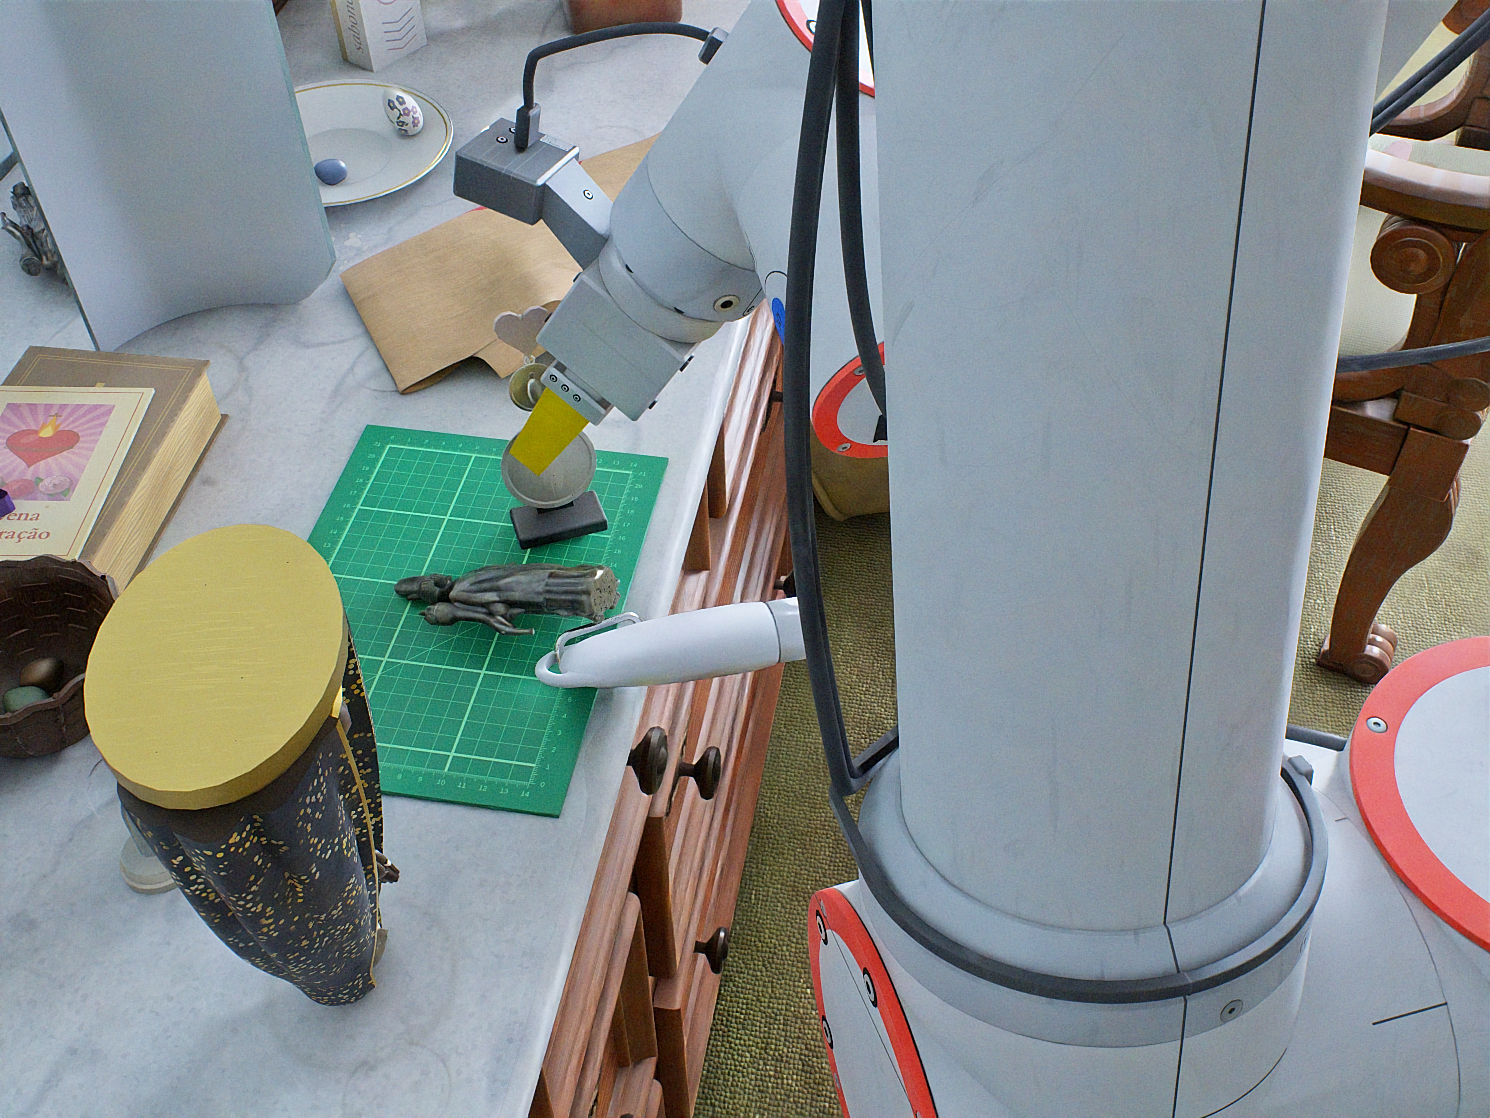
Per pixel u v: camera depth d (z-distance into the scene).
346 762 0.517
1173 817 0.337
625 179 1.017
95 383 0.855
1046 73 0.253
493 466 0.862
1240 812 0.347
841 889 0.433
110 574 0.788
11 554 0.762
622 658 0.715
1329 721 1.741
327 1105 0.613
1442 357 0.537
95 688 0.490
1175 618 0.307
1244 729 0.332
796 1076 1.463
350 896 0.550
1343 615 1.723
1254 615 0.315
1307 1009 0.395
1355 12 0.256
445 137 1.071
